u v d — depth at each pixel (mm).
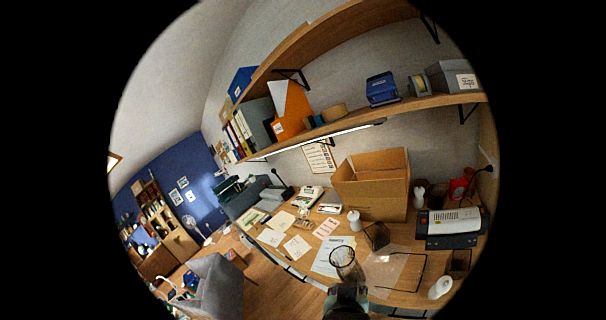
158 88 645
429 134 435
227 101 857
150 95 605
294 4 377
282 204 1093
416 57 292
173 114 1325
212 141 2489
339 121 406
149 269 934
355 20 257
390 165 579
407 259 303
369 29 323
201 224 2694
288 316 742
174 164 2343
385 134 590
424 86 240
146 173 1702
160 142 1642
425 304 118
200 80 1145
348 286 109
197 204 2711
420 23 156
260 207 1159
